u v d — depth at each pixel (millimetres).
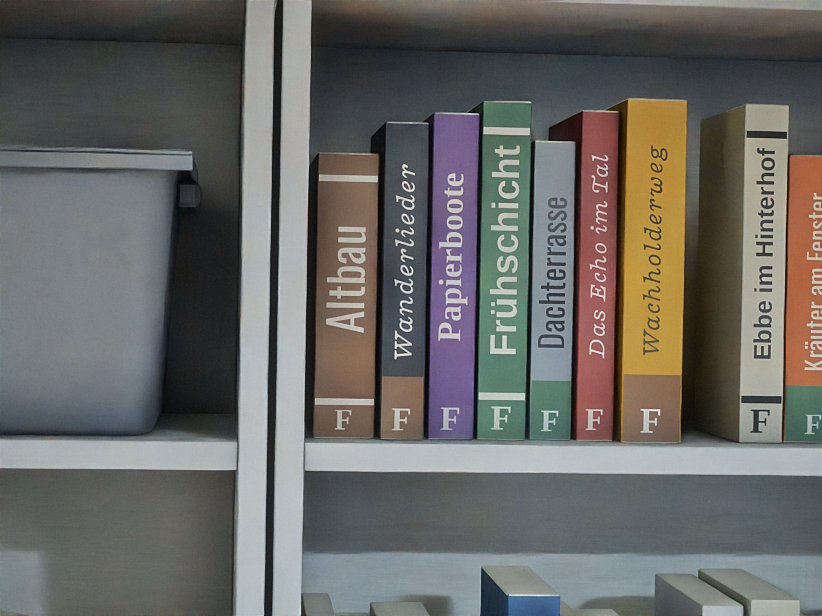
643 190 1292
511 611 1293
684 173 1294
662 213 1293
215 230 1520
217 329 1521
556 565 1548
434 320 1291
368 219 1286
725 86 1557
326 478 1530
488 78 1539
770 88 1560
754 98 1559
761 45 1465
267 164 1243
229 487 1523
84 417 1271
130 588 1517
